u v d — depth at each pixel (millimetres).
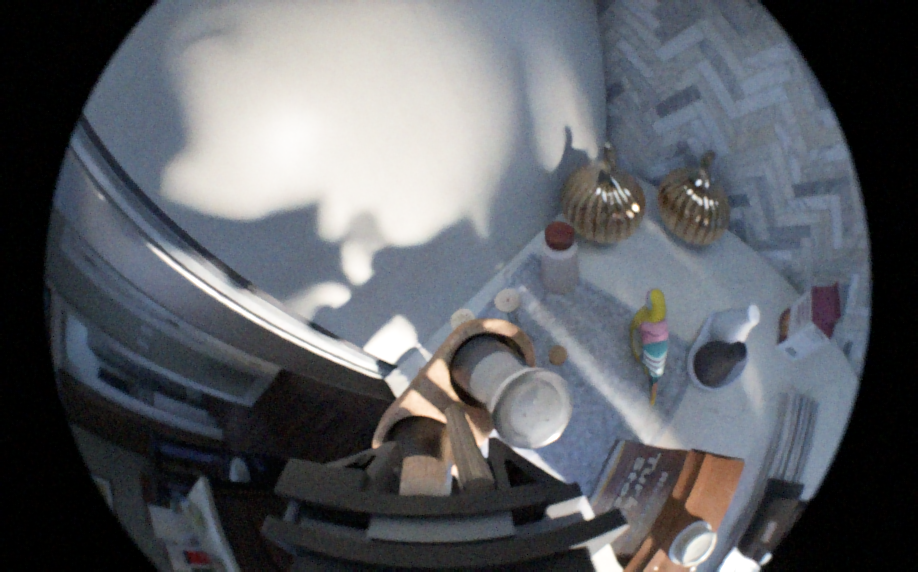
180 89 55
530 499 51
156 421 846
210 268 175
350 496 53
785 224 152
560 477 235
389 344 354
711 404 196
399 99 175
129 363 1070
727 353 167
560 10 176
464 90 203
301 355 313
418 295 336
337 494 53
